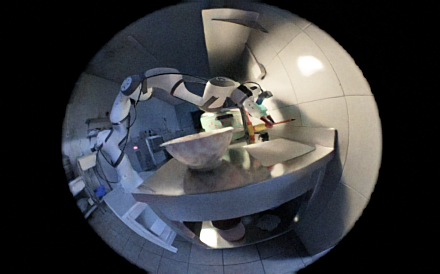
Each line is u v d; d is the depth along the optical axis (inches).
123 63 28.29
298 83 8.63
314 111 8.03
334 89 3.78
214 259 8.03
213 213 8.53
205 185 6.68
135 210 8.66
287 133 14.55
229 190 5.75
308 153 7.29
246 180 6.35
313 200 7.80
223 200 5.89
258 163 8.53
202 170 9.51
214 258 8.36
